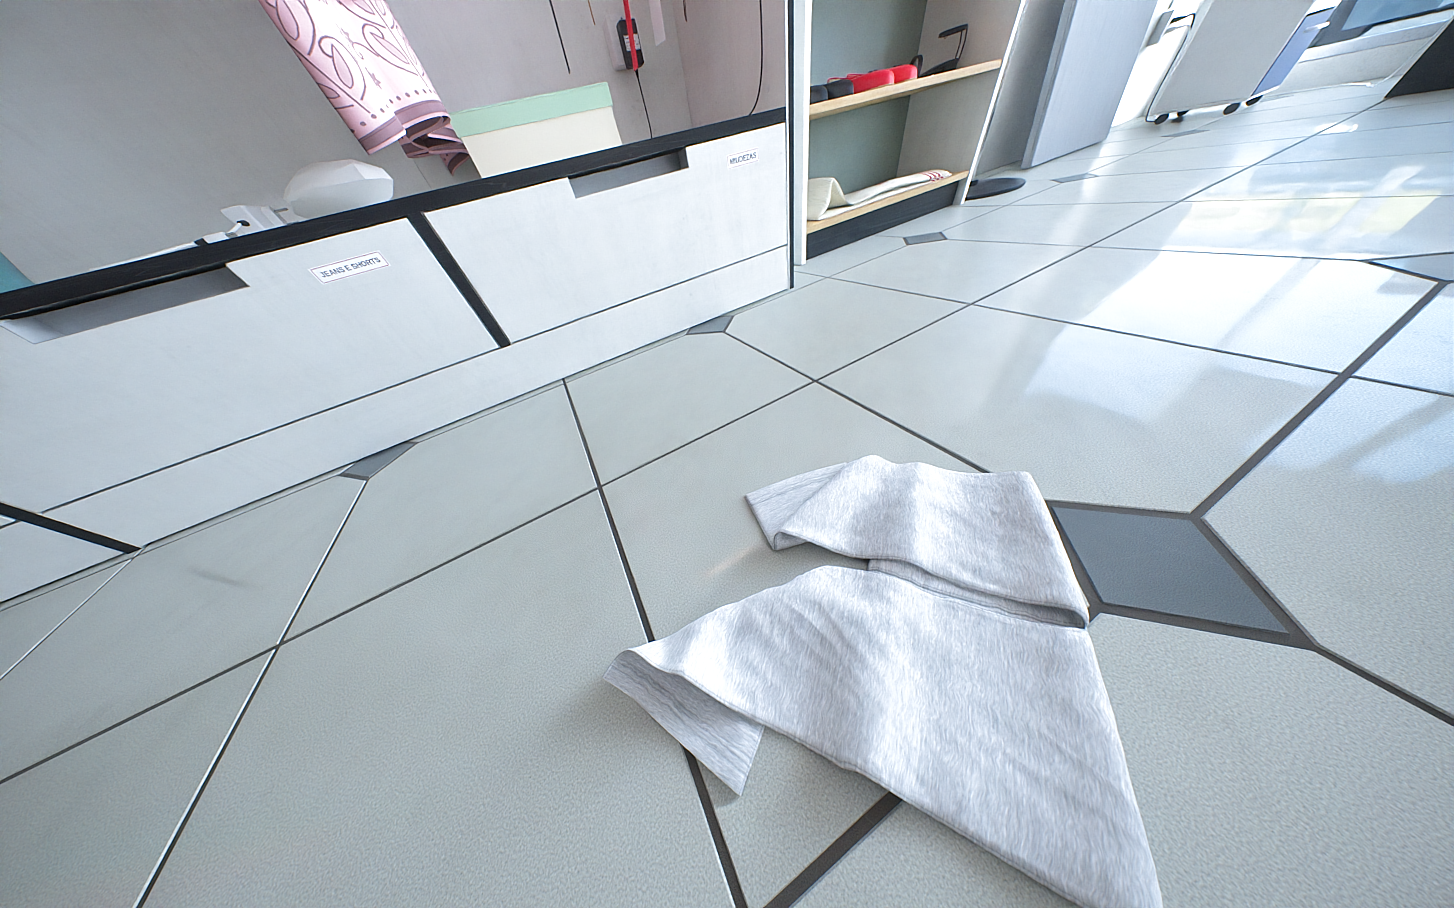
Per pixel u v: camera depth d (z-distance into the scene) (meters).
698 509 0.379
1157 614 0.229
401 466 0.591
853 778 0.199
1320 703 0.185
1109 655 0.217
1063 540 0.277
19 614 0.491
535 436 0.575
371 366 0.563
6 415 0.421
